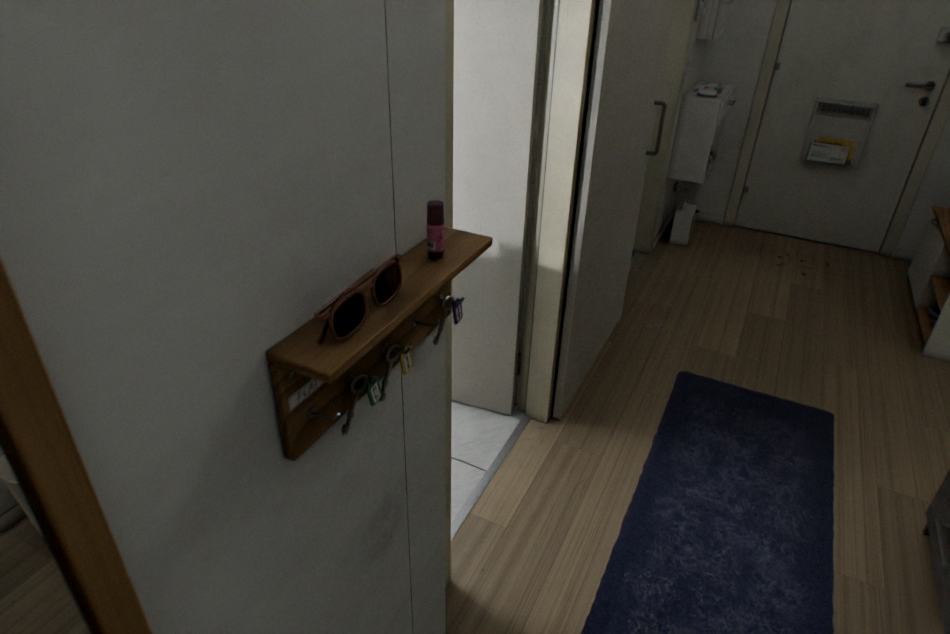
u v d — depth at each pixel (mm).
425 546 1062
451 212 1305
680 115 3679
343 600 834
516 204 2127
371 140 634
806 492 2267
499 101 1980
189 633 571
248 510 603
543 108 1989
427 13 667
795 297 3540
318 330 595
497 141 2045
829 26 3655
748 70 3943
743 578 1952
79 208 381
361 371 698
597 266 2480
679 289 3588
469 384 2587
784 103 3935
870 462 2415
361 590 877
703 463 2381
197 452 523
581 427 2548
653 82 2566
